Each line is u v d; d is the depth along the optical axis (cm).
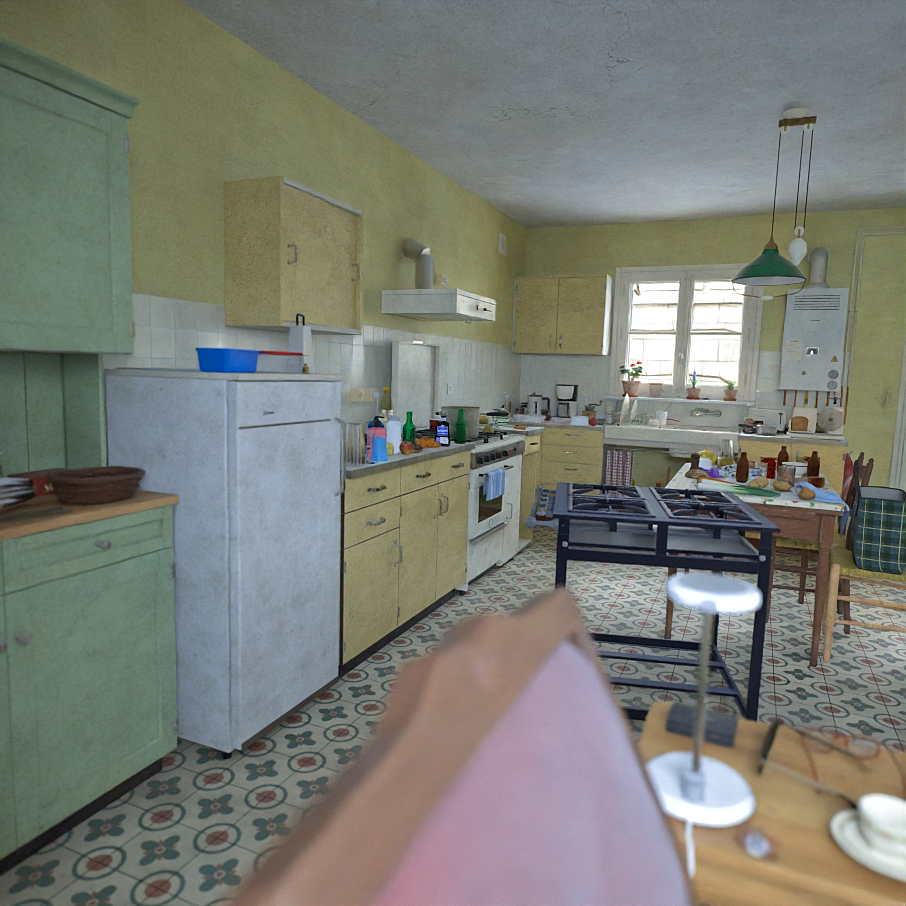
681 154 393.8
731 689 254.8
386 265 388.8
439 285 450.3
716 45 263.7
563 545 234.9
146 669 196.5
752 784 109.5
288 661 232.7
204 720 218.7
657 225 565.1
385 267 387.9
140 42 229.0
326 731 238.1
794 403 531.6
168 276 247.2
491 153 402.3
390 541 296.0
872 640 337.8
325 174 329.2
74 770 177.2
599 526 265.4
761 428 502.7
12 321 167.6
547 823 51.0
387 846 38.8
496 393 570.2
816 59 272.7
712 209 519.6
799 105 318.7
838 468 477.9
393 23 254.4
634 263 575.4
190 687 219.8
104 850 177.1
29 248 170.1
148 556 193.2
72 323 182.3
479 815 45.2
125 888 164.5
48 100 171.0
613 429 536.5
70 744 175.6
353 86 312.5
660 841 68.6
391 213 389.5
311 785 207.2
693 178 440.4
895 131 347.8
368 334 376.6
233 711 213.2
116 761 189.3
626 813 63.4
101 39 215.9
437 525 340.5
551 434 559.3
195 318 260.6
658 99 316.7
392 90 315.7
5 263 165.0
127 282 196.2
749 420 523.2
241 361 210.7
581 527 264.1
